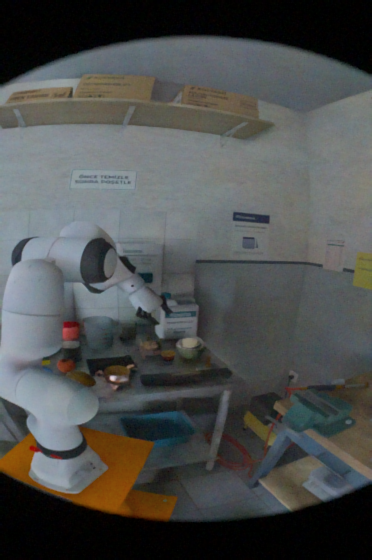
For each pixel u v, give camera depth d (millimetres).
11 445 870
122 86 787
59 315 427
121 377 765
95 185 1125
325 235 1430
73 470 382
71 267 465
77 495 326
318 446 582
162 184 1224
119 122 1036
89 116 921
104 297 1257
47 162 1016
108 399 730
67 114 859
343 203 1273
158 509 686
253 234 1436
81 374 748
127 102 809
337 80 802
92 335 1247
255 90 1115
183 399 1557
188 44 623
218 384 855
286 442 771
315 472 833
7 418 629
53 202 1083
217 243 1385
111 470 460
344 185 1240
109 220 1182
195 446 1120
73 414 351
